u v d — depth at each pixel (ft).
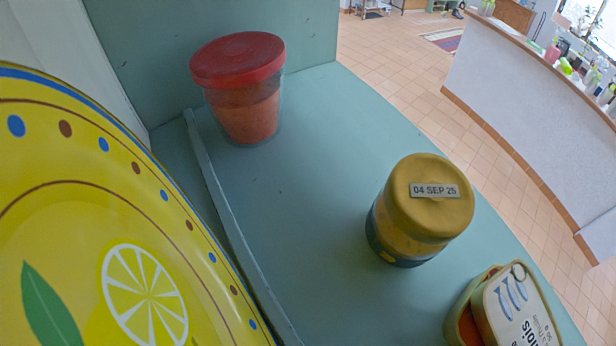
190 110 0.887
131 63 0.638
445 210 0.420
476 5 14.504
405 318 0.496
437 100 7.580
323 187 0.719
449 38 11.008
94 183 0.259
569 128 4.000
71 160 0.212
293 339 0.455
